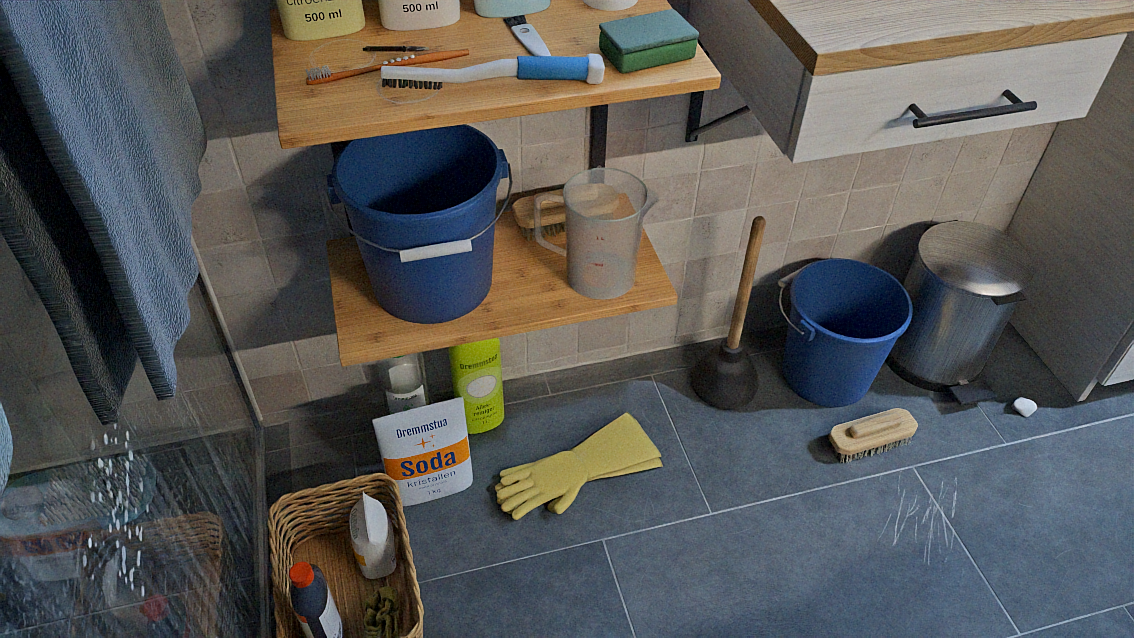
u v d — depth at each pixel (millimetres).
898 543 1527
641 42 1002
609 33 1016
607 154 1443
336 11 1050
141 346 703
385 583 1460
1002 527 1551
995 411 1730
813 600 1453
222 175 1286
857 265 1707
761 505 1577
